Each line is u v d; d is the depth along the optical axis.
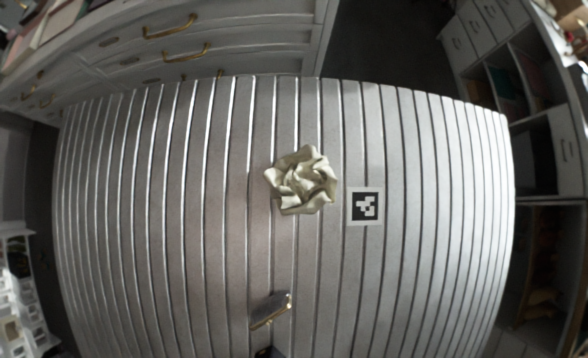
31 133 1.173
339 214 0.416
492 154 0.431
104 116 0.437
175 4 0.278
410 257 0.407
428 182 0.423
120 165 0.424
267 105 0.437
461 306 0.394
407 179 0.423
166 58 0.463
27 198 1.108
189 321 0.395
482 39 0.765
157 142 0.429
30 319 0.711
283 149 0.428
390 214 0.416
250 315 0.375
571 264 0.423
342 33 1.234
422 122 0.436
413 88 1.199
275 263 0.406
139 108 0.438
